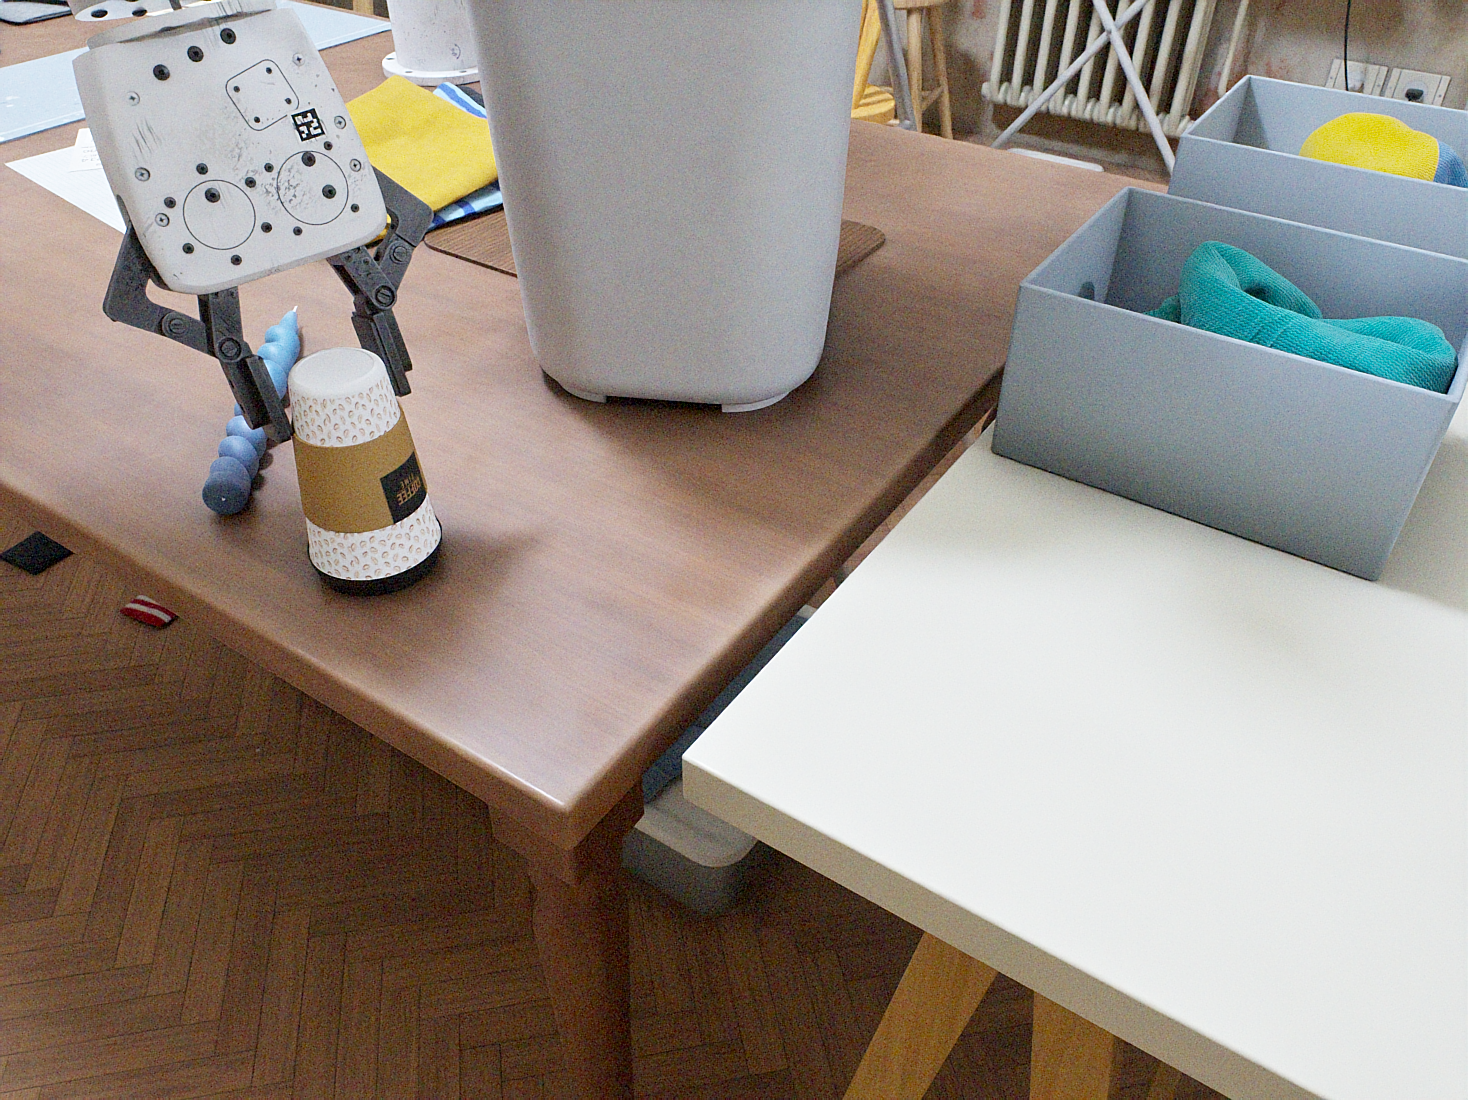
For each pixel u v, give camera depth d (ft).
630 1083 2.611
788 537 1.948
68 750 4.801
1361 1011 1.280
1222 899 1.393
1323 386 1.746
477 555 1.906
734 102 1.817
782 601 1.851
